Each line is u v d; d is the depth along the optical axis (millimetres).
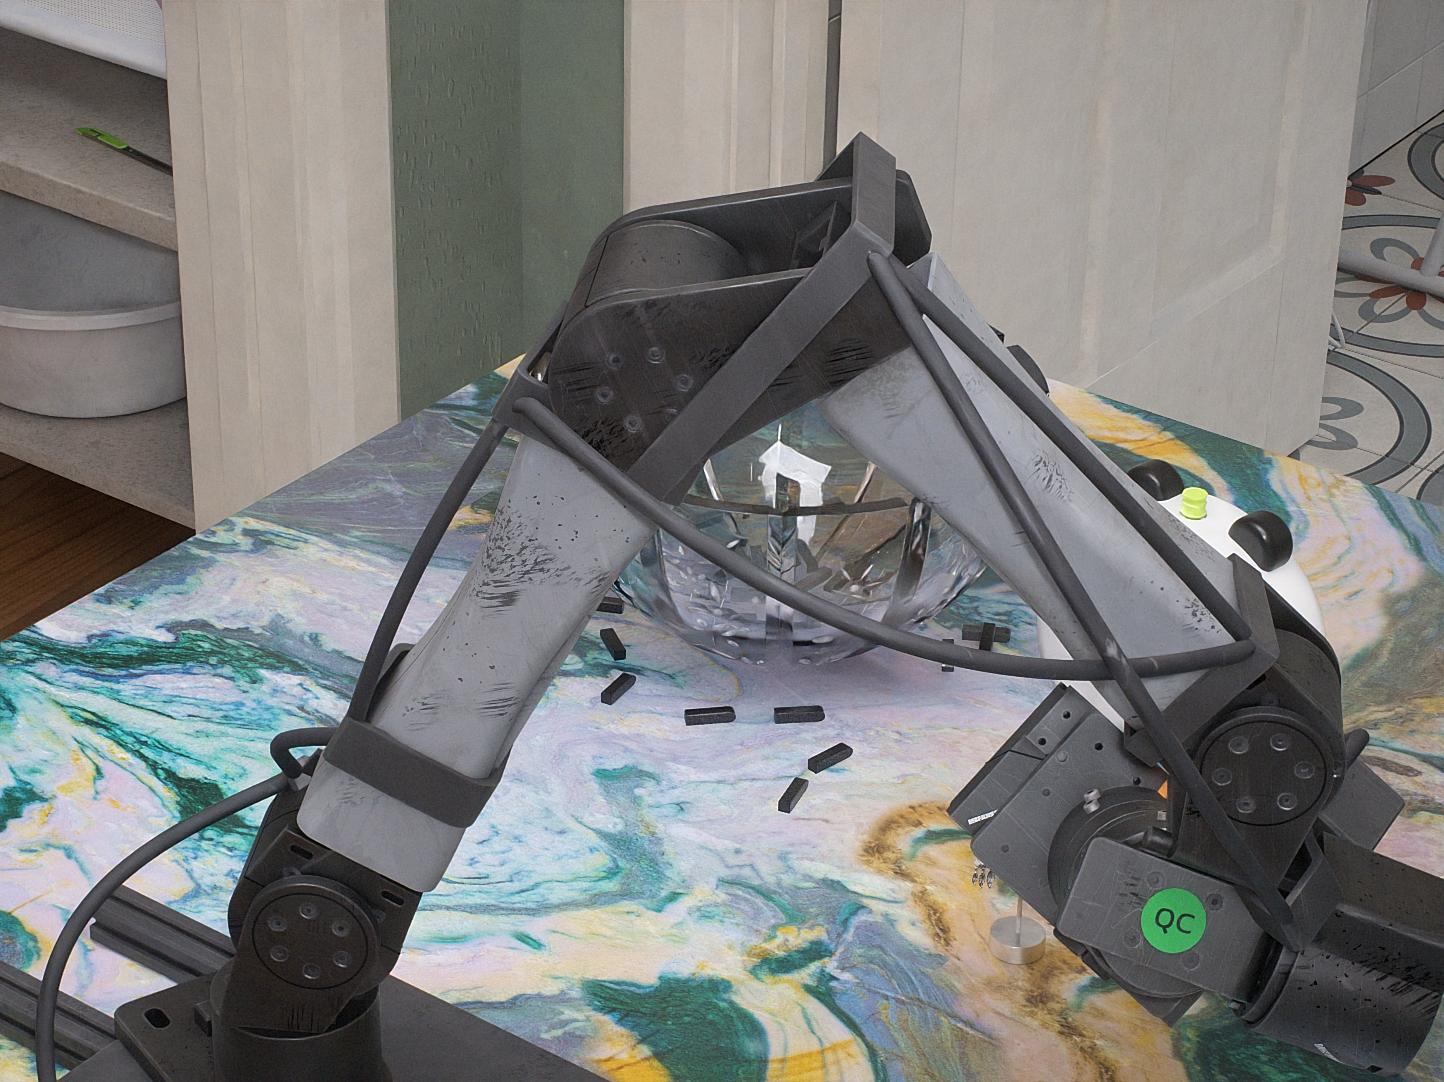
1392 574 1834
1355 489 1913
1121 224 3204
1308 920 1250
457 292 2867
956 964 1535
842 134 2847
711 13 2693
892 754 1678
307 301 2705
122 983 1512
